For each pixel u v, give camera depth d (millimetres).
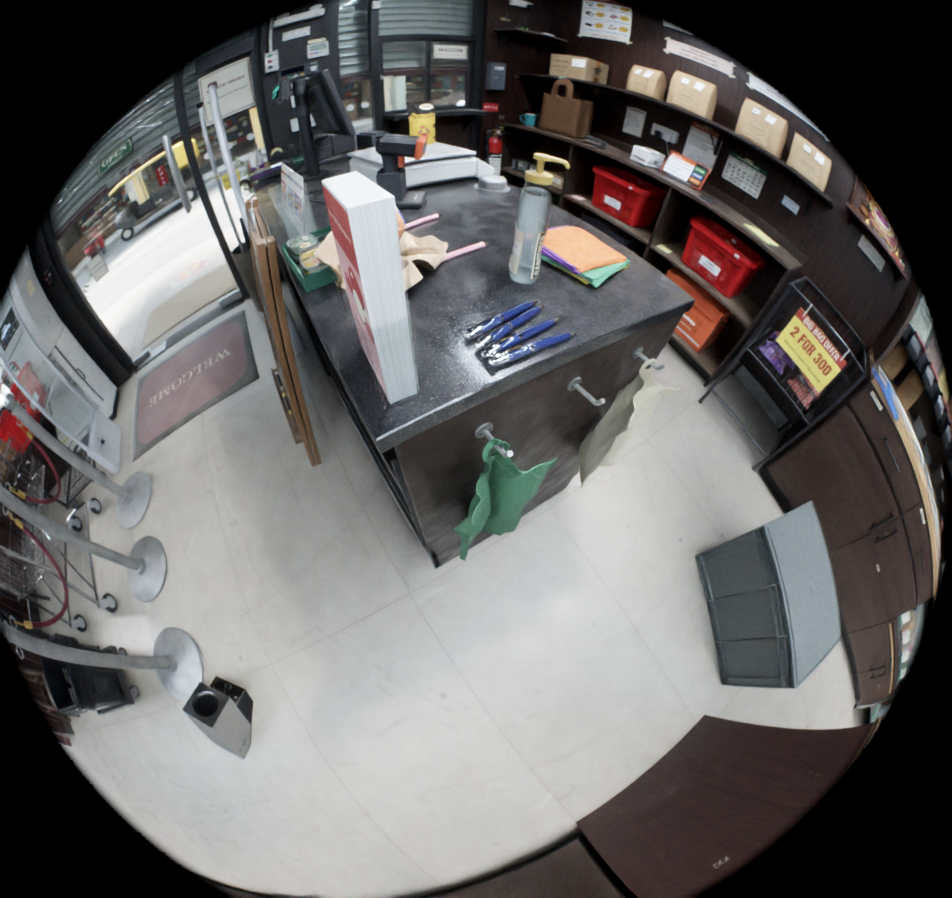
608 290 468
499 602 1101
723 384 1612
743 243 1106
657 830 443
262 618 1028
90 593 929
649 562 1163
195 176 952
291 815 663
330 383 1497
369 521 1215
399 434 348
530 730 897
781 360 1036
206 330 1721
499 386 381
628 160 1151
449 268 473
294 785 738
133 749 602
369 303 232
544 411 529
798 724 722
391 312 250
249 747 779
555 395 502
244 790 681
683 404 1516
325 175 787
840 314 793
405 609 1082
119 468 1260
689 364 1657
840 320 817
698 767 612
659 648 1012
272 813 650
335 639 1020
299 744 826
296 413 1016
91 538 1062
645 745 838
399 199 578
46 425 988
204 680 882
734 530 1217
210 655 934
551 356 391
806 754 278
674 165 1053
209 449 1328
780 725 755
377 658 1001
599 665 997
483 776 816
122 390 1517
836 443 828
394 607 1083
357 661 991
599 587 1124
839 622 603
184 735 742
